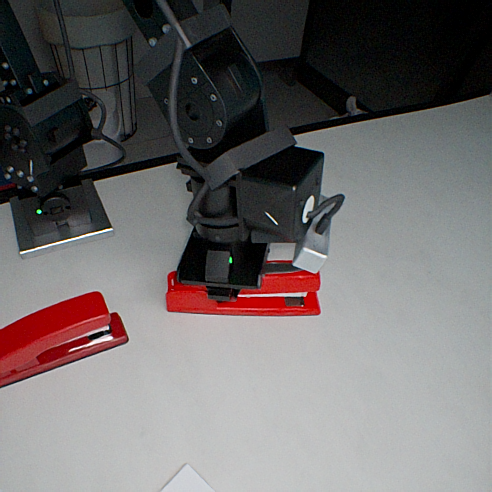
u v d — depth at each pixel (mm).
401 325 501
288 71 2498
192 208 348
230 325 497
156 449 405
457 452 405
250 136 355
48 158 488
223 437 413
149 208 629
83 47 1654
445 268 561
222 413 429
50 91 447
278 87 2534
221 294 418
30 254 554
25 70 416
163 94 307
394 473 393
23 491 378
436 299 527
